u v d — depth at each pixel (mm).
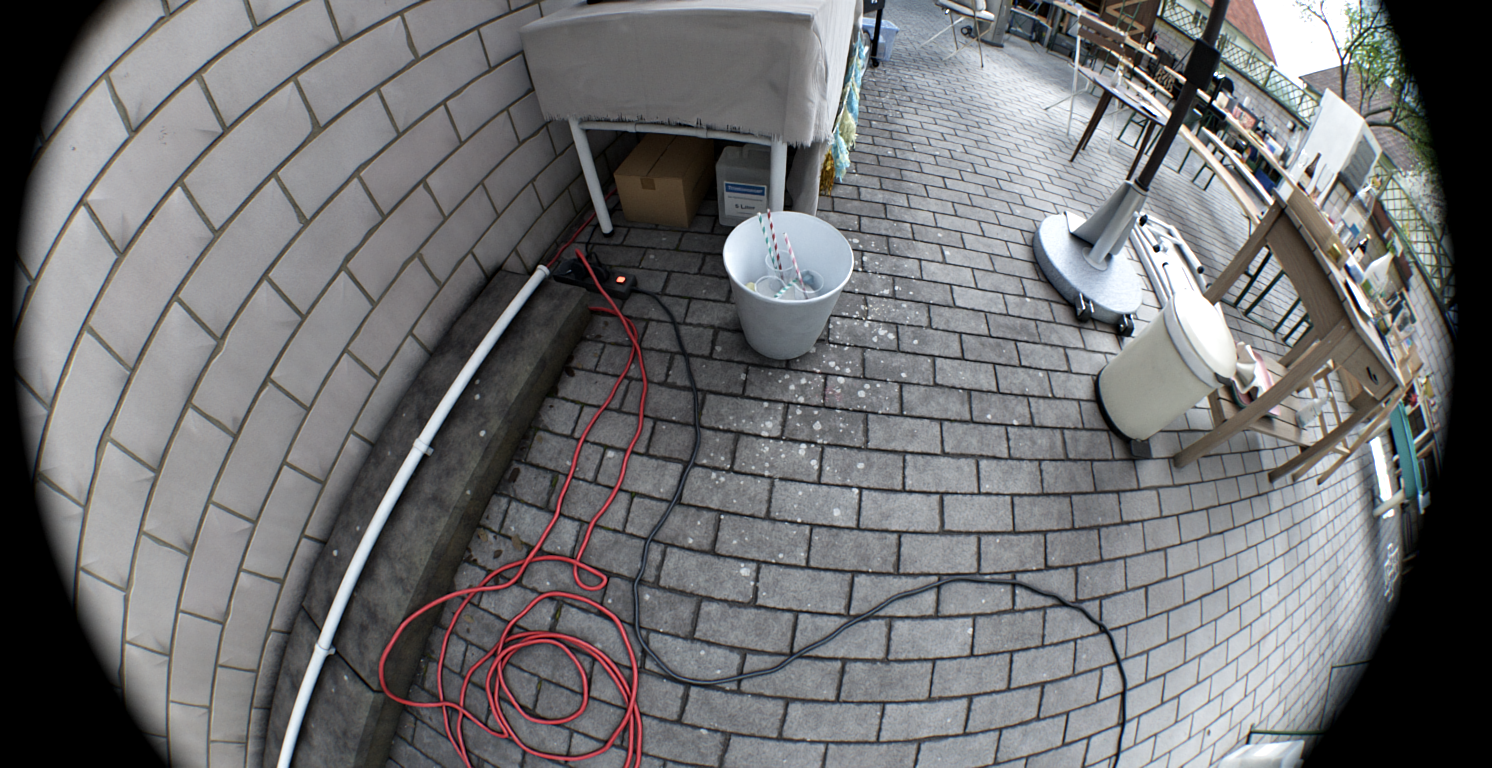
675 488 841
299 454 509
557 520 790
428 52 620
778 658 615
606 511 807
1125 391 774
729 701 561
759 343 984
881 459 862
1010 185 1536
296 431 506
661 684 582
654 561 742
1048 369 972
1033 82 2649
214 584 218
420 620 567
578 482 846
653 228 1361
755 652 627
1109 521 682
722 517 800
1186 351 565
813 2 685
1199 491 646
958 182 1526
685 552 755
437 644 575
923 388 964
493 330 864
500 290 1007
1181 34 3263
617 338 1086
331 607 423
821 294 1038
